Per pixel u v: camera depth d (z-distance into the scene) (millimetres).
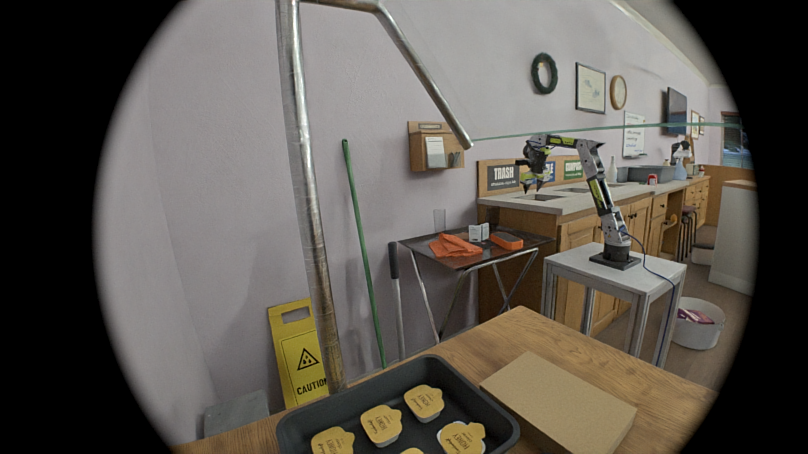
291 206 1196
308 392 1241
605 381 392
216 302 1090
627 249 1007
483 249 1259
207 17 896
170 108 898
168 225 958
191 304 1038
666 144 3533
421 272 1628
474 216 1780
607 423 295
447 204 1648
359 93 1270
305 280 1280
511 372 395
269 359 1242
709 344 1525
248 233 1121
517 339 512
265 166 1115
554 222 1347
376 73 1295
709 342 1521
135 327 528
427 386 390
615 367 416
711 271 2363
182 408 672
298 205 296
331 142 1241
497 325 560
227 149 1029
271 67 1059
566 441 282
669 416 311
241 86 1015
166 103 887
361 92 1274
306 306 1301
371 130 1331
